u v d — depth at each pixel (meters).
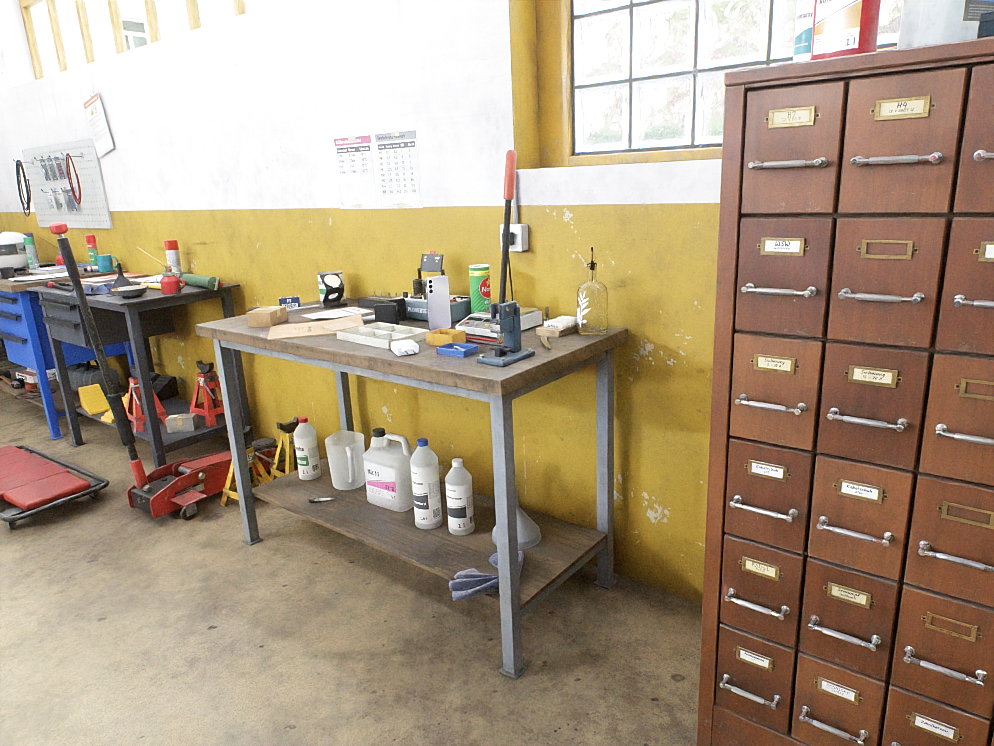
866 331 1.175
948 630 1.210
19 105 4.423
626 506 2.238
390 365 1.815
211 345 3.648
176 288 3.087
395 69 2.395
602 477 2.158
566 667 1.900
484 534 2.226
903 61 1.045
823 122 1.139
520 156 2.201
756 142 1.211
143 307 2.990
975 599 1.172
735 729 1.536
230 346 2.380
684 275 1.924
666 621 2.074
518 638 1.860
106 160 3.873
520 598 1.881
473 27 2.155
